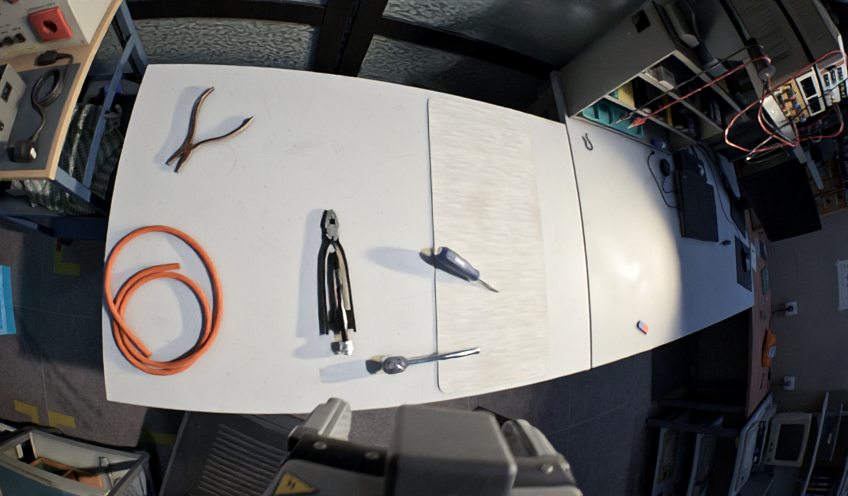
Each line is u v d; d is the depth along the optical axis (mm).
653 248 921
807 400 1044
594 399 1620
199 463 768
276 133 592
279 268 552
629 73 673
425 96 721
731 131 1303
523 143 790
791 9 308
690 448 1843
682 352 2005
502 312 679
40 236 858
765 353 1292
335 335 562
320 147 617
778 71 380
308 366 535
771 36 373
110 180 673
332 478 84
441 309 635
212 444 800
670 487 1581
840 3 208
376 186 641
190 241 496
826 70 277
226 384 481
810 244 1225
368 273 604
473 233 691
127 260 456
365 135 654
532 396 1487
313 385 531
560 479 92
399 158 669
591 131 908
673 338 895
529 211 754
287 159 591
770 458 1012
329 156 620
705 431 1326
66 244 878
